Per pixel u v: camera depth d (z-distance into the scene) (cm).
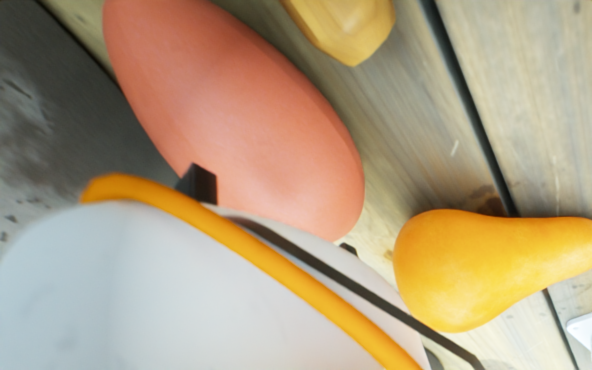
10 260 5.0
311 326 5.9
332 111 12.5
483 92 13.7
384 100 14.0
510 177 17.0
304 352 5.5
